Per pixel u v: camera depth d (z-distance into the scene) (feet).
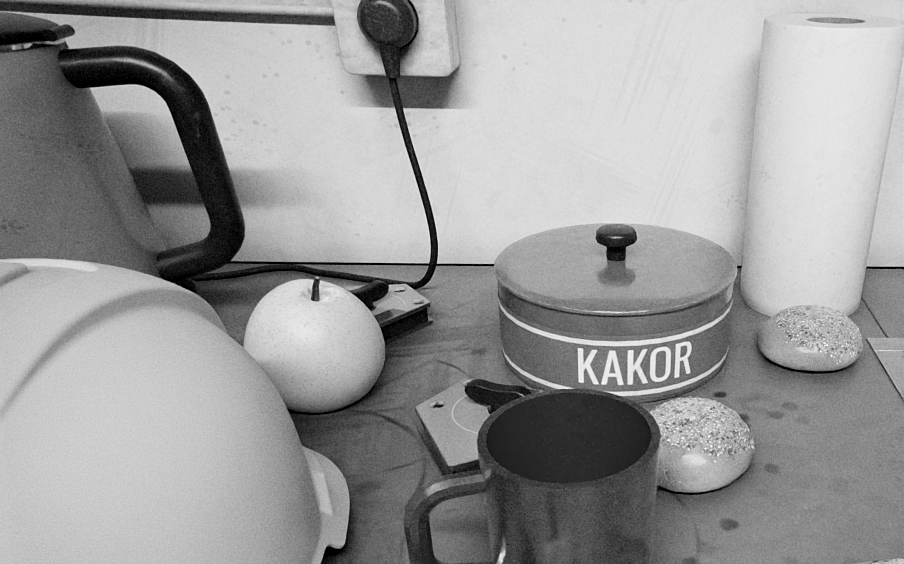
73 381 0.887
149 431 0.911
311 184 2.364
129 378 0.928
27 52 1.649
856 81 1.872
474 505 1.477
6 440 0.820
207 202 1.908
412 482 1.534
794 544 1.401
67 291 0.968
